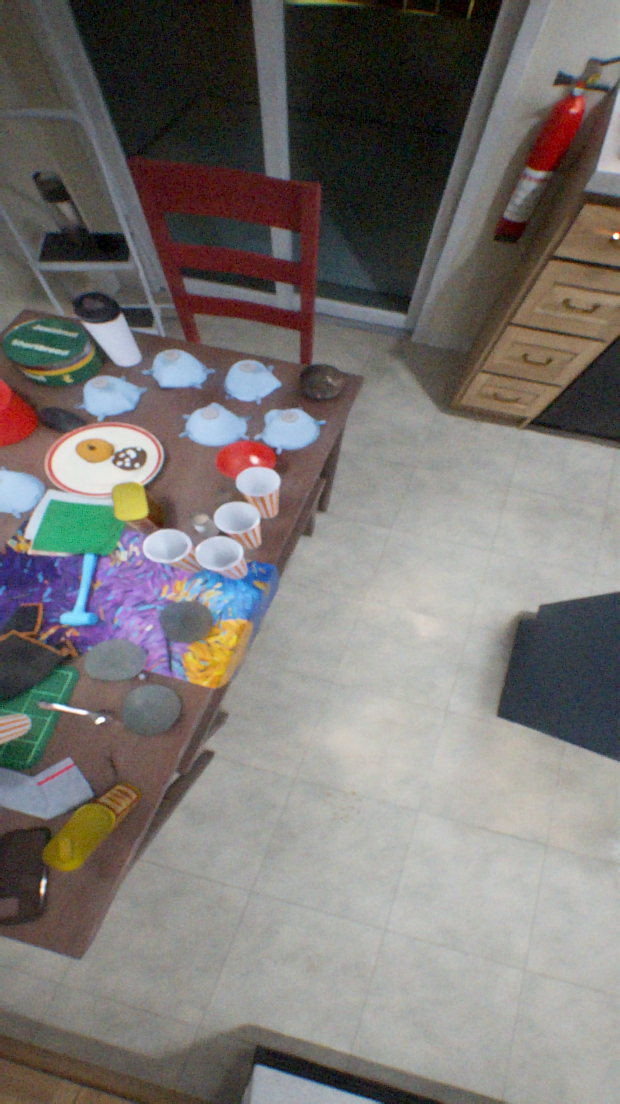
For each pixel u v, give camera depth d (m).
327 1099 0.867
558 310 1.104
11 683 0.553
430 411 1.697
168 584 0.638
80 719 0.566
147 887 1.098
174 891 1.097
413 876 1.120
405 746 1.237
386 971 1.047
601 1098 0.971
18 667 0.559
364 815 1.170
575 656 1.022
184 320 1.024
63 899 0.493
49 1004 1.010
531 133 1.069
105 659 0.569
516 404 1.497
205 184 0.728
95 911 0.490
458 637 1.360
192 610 0.598
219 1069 0.975
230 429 0.719
